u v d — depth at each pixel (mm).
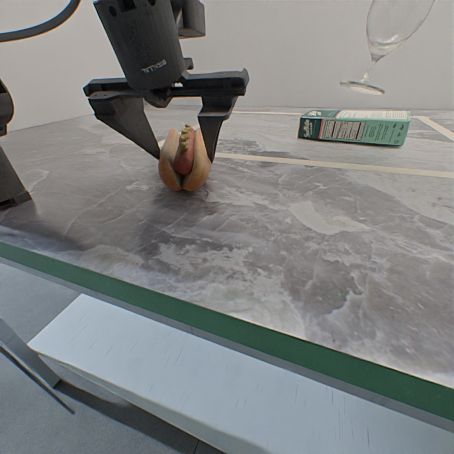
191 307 144
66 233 206
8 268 1345
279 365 162
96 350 702
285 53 727
